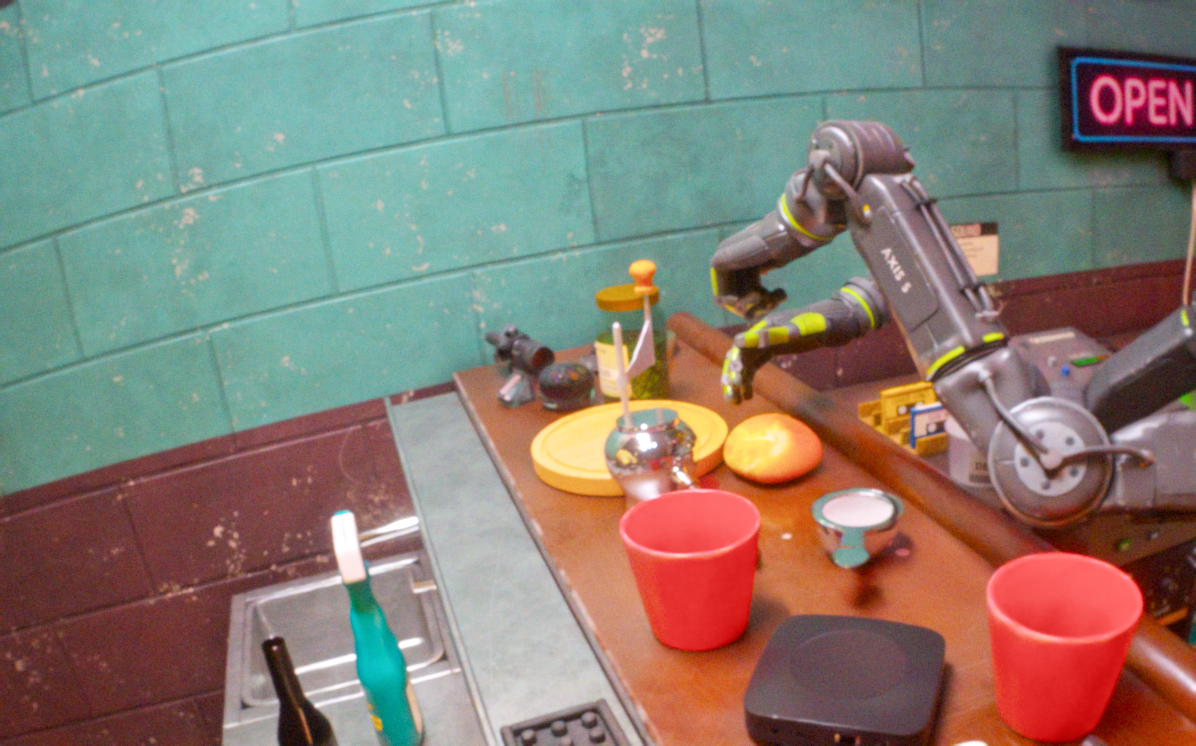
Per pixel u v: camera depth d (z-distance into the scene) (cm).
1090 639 56.0
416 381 147.9
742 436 101.5
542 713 75.3
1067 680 58.0
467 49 129.3
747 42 141.4
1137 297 187.3
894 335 171.8
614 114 140.3
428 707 117.7
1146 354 104.3
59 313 124.4
